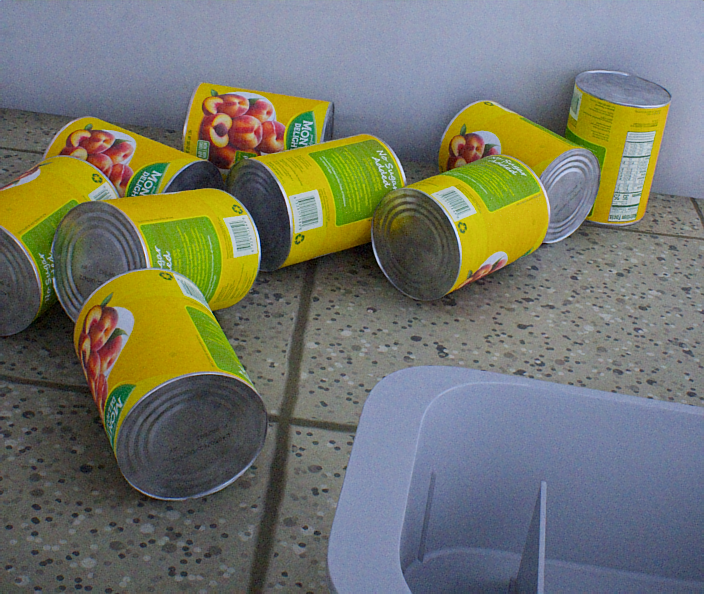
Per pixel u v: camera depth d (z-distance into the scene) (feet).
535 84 3.167
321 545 1.840
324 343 2.380
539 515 1.583
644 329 2.581
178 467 1.866
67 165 2.410
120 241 2.121
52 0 3.131
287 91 3.207
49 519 1.808
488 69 3.156
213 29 3.145
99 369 1.915
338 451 2.066
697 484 1.712
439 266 2.516
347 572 1.299
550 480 1.742
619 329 2.568
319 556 1.816
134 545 1.783
